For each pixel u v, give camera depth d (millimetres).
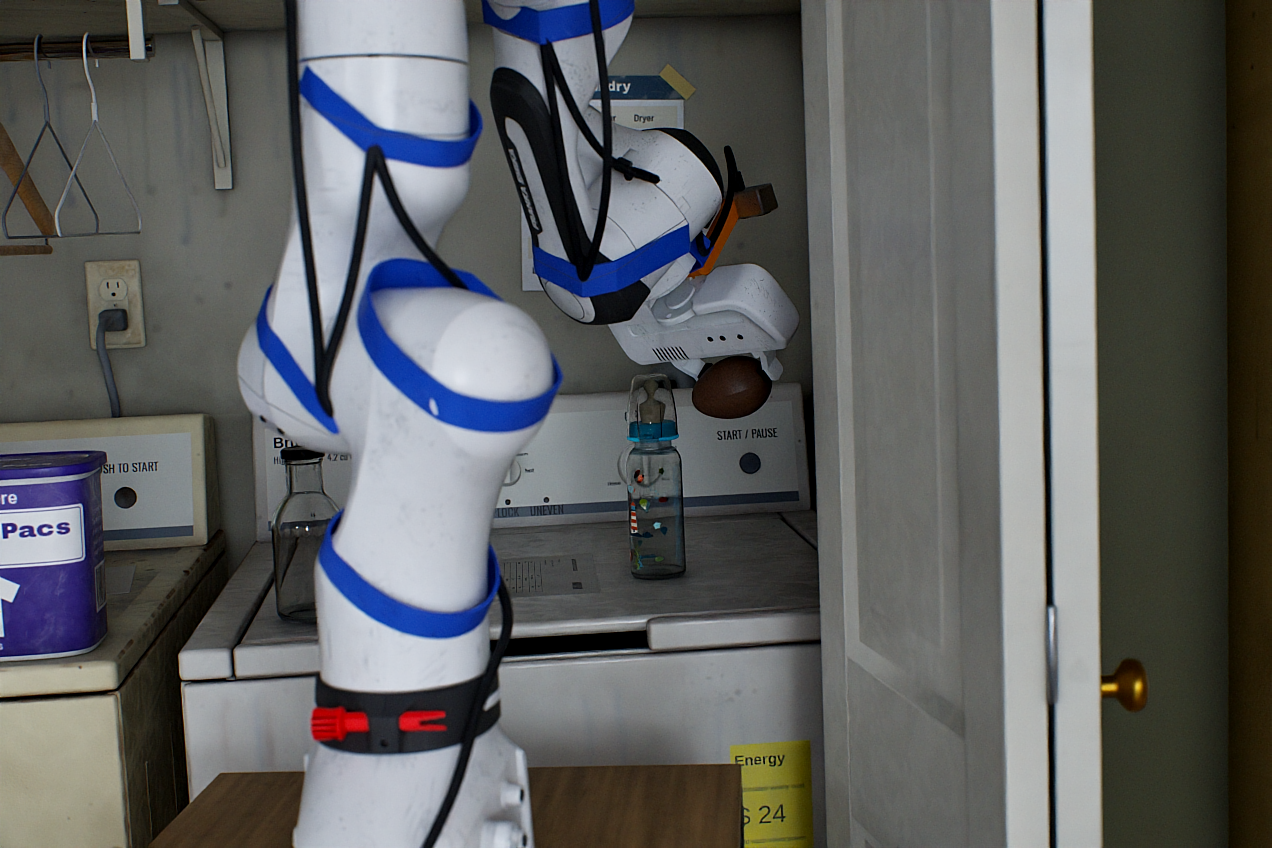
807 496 2138
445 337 998
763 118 2298
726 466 2134
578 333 2304
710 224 1604
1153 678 1400
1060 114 1014
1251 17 1302
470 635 1092
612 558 1869
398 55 1042
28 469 1488
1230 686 1403
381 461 1033
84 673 1498
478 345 1000
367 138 1024
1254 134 1308
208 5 1968
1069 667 1052
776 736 1587
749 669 1577
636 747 1575
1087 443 1036
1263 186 1298
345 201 1048
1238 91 1331
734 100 2291
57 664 1499
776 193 2310
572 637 2060
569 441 2122
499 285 2287
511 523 2102
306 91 1050
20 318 2231
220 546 2143
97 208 2225
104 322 2154
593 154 1471
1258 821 1364
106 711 1503
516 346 1013
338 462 2094
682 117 2286
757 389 1641
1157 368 1372
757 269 1564
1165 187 1356
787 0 2146
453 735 1071
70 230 2225
